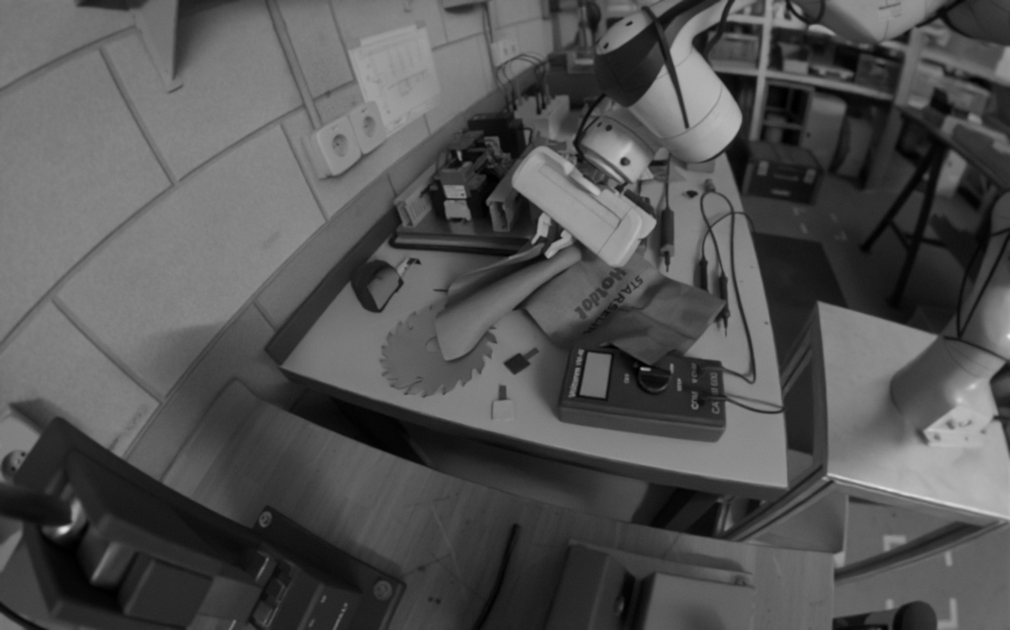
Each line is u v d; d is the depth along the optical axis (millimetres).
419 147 830
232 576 177
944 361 350
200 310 419
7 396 192
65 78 195
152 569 115
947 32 1082
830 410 475
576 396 369
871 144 2048
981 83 1207
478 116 748
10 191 177
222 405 436
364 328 559
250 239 479
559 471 650
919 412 396
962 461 338
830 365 527
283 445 429
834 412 470
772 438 333
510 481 795
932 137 966
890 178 2064
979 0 114
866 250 1686
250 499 379
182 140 348
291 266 560
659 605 207
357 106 597
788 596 229
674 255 559
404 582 299
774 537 758
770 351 406
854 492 409
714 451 341
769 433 338
